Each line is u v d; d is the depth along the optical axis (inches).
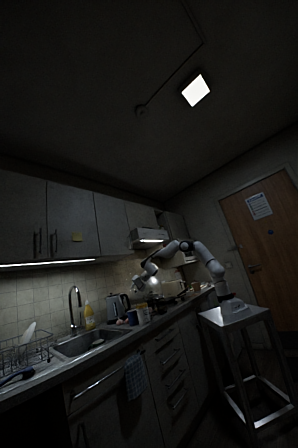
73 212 46.26
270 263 68.51
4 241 31.33
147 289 71.95
